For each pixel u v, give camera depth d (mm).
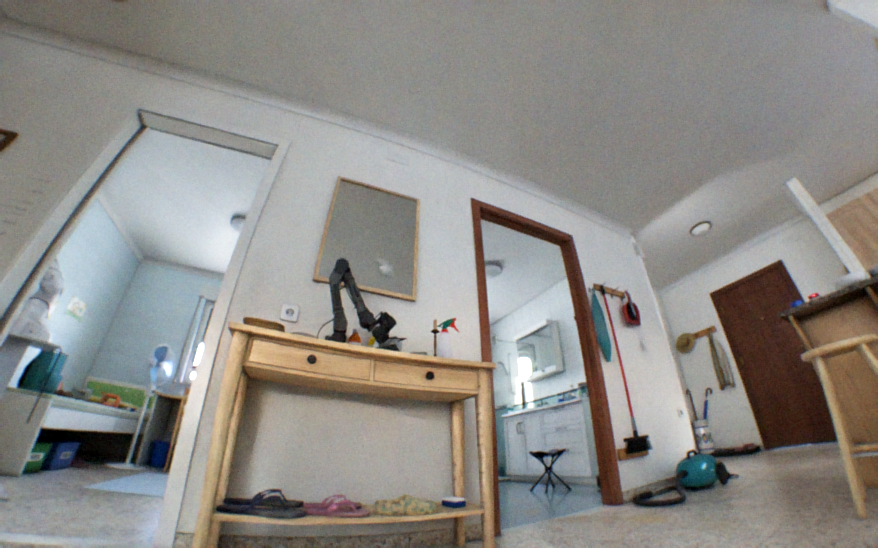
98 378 2836
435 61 1829
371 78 1916
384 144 2248
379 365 1195
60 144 1198
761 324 3159
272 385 1236
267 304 1386
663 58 1704
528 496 2356
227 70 1762
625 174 2612
